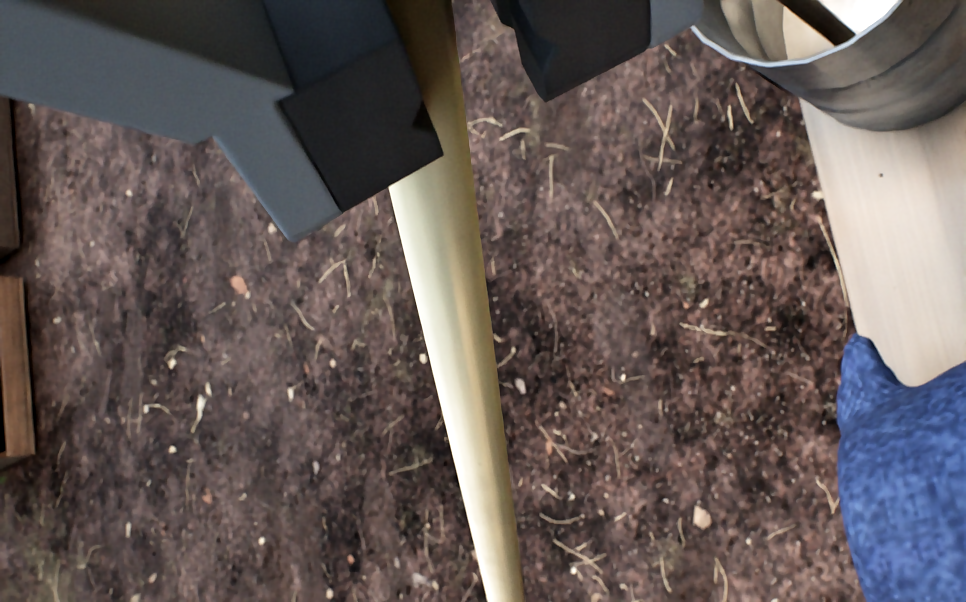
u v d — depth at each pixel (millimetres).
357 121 69
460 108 89
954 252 375
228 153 66
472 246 104
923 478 295
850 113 368
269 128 65
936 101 363
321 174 73
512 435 1509
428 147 75
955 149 377
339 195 75
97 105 57
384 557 1685
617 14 72
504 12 83
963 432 292
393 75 67
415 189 93
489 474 152
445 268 104
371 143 72
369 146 72
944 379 314
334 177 73
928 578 289
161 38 55
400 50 65
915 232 385
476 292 111
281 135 66
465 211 98
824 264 1203
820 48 411
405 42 77
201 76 59
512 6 77
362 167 74
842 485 316
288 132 67
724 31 357
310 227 77
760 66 320
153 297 2204
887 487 302
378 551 1692
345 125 69
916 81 339
